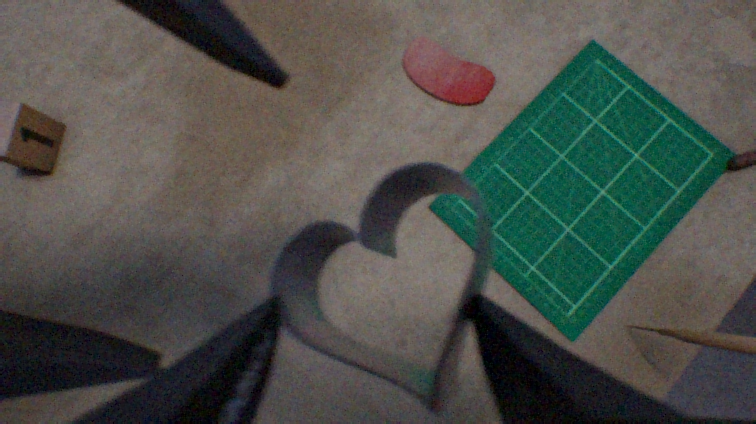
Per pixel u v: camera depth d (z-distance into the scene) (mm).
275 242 378
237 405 93
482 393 354
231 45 92
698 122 394
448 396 114
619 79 398
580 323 360
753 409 1079
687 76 402
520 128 391
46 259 377
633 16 414
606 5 416
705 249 373
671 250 373
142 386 78
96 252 378
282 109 400
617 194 379
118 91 405
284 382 357
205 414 80
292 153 392
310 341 119
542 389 82
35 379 81
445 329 363
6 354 80
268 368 111
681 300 366
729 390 1087
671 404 1082
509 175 383
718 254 372
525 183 382
